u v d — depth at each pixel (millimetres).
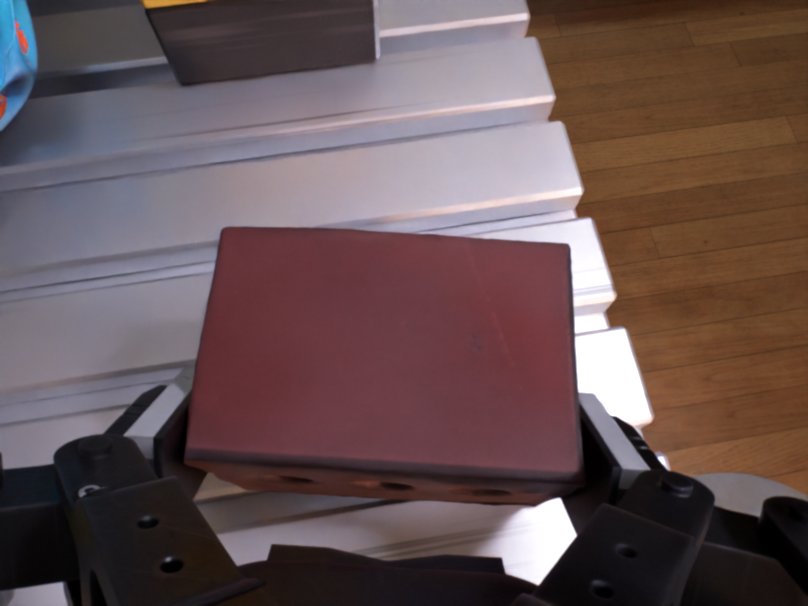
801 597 96
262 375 124
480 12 226
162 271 201
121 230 193
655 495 101
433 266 133
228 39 197
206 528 76
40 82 216
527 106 214
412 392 123
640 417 174
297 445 119
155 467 110
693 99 1108
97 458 98
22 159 202
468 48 220
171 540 73
